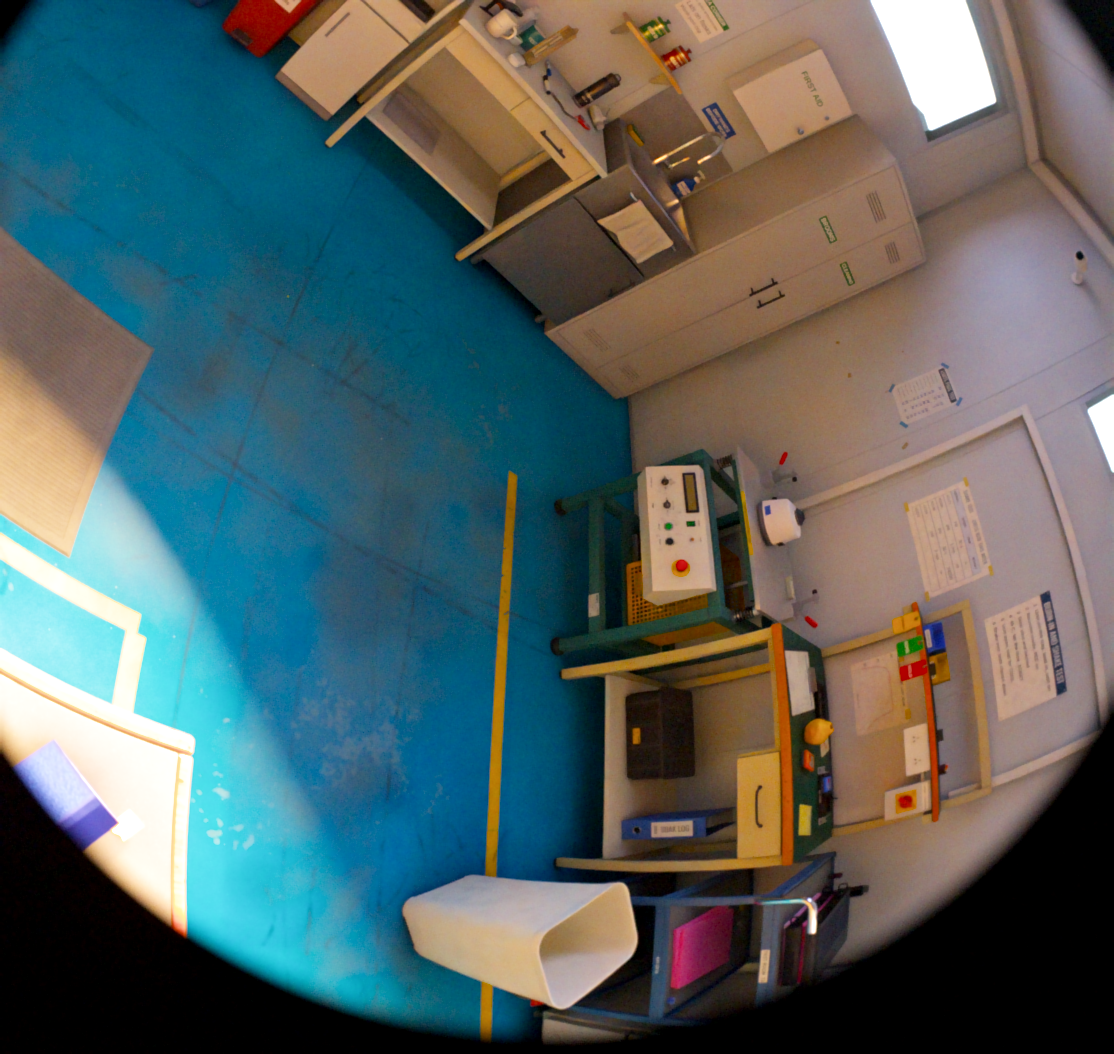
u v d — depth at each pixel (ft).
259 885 2.730
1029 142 6.870
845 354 8.619
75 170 3.655
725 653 7.106
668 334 9.436
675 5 6.532
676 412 10.336
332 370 5.693
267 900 2.686
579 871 5.285
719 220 8.255
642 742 5.935
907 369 7.721
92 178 3.815
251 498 4.413
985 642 5.052
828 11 6.230
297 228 5.921
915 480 6.849
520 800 5.231
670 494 6.501
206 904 2.285
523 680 6.122
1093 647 3.826
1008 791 3.695
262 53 6.096
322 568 4.725
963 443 6.510
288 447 4.924
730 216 8.145
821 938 2.800
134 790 0.893
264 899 2.674
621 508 8.004
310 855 3.231
